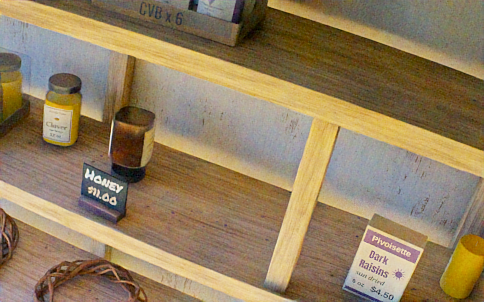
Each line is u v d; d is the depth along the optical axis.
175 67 0.878
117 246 1.058
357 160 1.243
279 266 0.991
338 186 1.281
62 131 1.209
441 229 1.245
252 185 1.261
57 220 1.080
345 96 0.861
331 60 0.962
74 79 1.204
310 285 1.045
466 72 1.097
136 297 1.383
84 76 1.366
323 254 1.121
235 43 0.925
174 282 1.538
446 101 0.926
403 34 1.107
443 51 1.095
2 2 0.925
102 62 1.336
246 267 1.053
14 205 1.614
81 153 1.234
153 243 1.057
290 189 1.320
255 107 1.266
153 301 1.438
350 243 1.163
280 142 1.281
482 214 1.158
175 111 1.329
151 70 1.306
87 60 1.346
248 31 0.979
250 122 1.283
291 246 0.968
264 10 1.043
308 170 0.903
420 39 1.100
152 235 1.073
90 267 1.487
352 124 0.829
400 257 0.979
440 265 1.156
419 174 1.212
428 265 1.150
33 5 0.909
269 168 1.314
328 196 1.298
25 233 1.533
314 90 0.828
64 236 1.597
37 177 1.139
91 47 1.329
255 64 0.890
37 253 1.484
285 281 1.000
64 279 1.408
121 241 1.050
